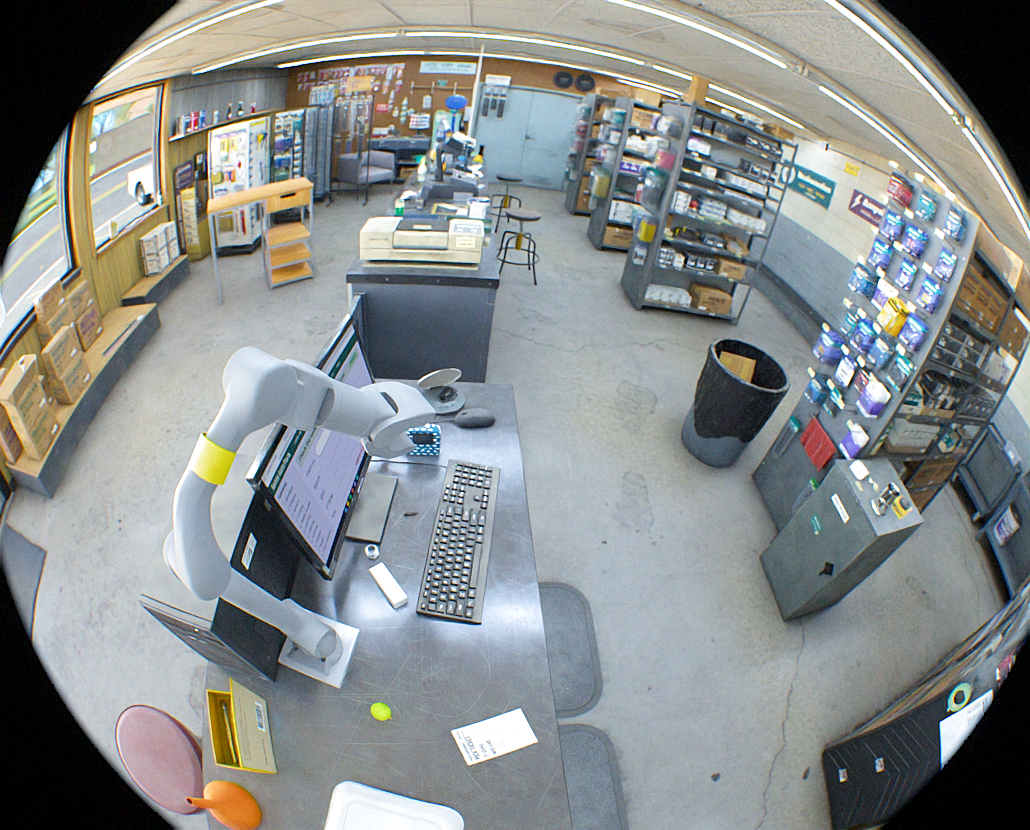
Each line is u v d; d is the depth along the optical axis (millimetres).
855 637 1829
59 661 814
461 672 767
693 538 2323
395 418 608
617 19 1917
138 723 525
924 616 1888
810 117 3051
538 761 639
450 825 463
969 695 549
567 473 2567
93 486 1739
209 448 361
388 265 2008
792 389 3723
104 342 2408
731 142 3109
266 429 2434
